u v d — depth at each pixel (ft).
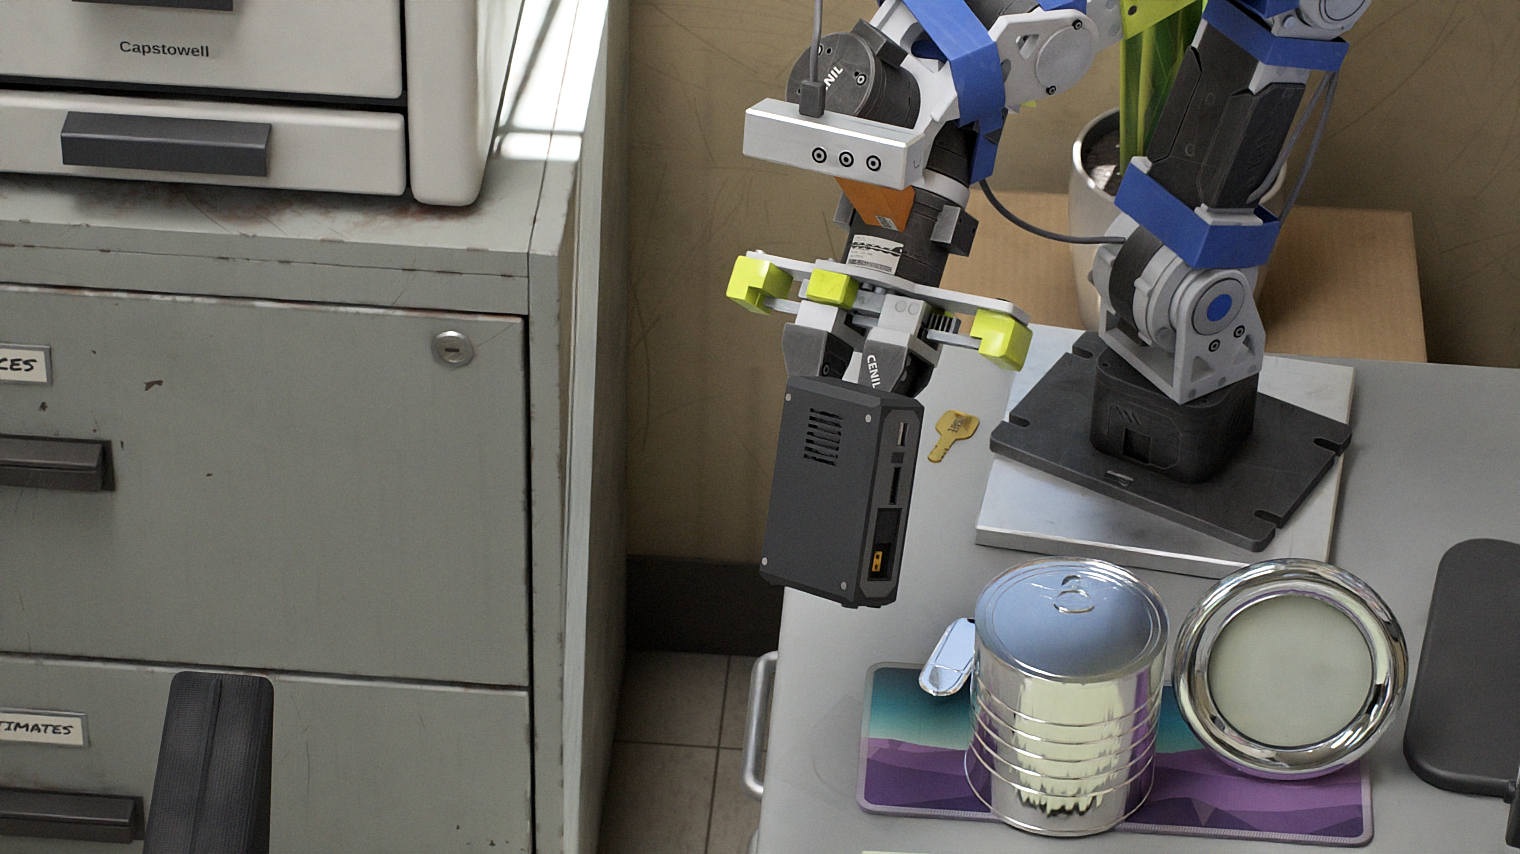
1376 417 8.515
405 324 9.076
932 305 7.454
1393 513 8.279
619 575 11.178
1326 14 7.712
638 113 10.560
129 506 9.449
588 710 10.449
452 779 9.872
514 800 9.897
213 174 8.979
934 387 8.569
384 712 9.762
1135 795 7.559
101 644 9.706
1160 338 8.003
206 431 9.300
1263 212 8.045
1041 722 7.391
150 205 9.046
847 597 7.217
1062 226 10.266
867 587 7.236
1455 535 8.230
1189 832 7.555
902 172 7.029
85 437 9.338
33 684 9.799
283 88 8.831
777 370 11.012
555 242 8.965
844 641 7.959
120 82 8.919
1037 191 10.604
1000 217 10.292
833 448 7.252
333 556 9.488
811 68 7.076
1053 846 7.537
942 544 8.184
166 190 9.090
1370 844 7.554
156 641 9.687
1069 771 7.447
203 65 8.812
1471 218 10.546
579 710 10.182
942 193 7.416
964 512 8.261
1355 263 10.169
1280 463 8.271
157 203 9.052
